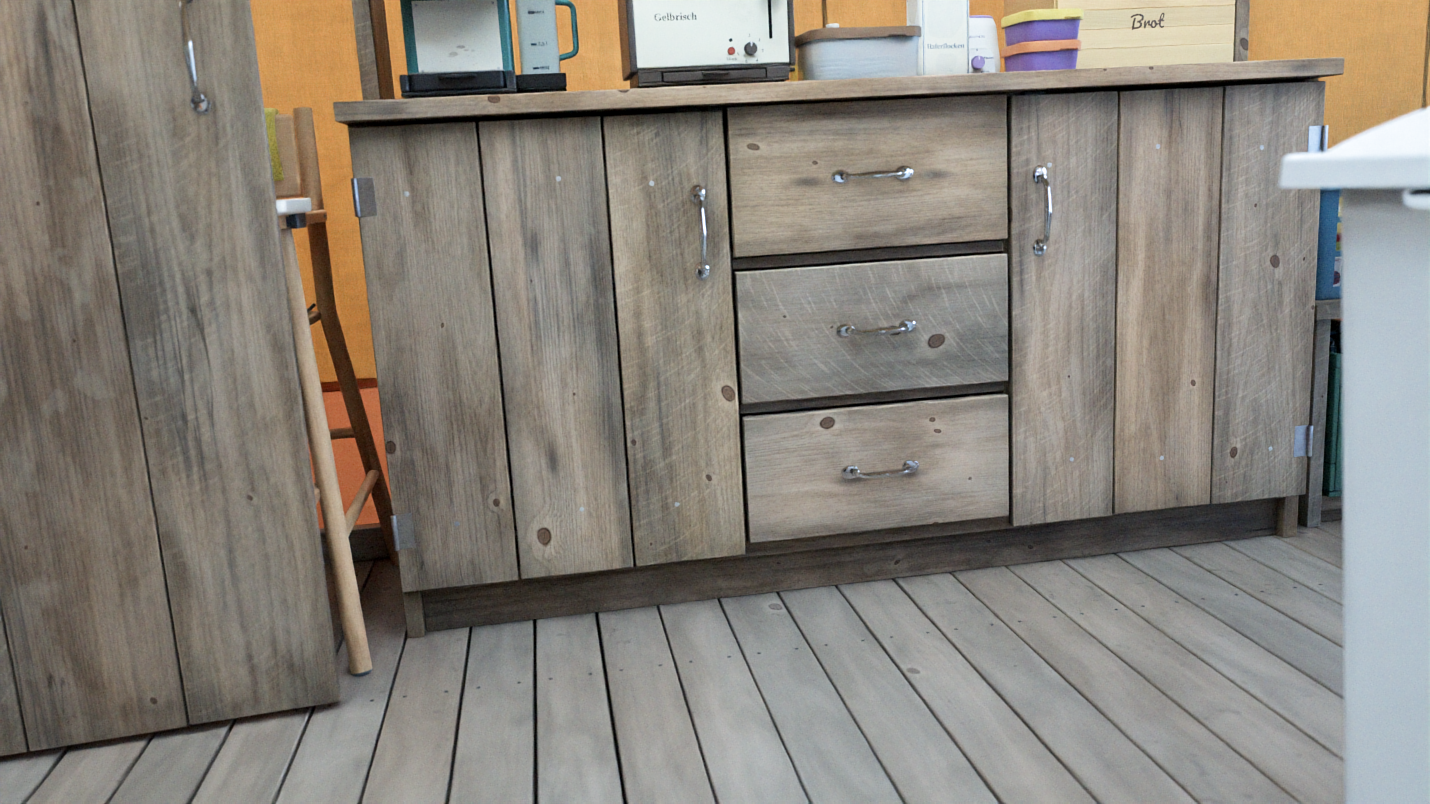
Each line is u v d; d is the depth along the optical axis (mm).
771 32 1856
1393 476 854
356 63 2223
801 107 1852
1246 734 1464
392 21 2206
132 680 1594
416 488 1864
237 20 1479
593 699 1667
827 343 1934
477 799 1412
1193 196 1995
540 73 1903
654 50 1831
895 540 2050
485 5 1880
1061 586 2003
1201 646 1729
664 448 1921
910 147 1894
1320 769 1373
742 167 1854
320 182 2073
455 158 1777
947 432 2001
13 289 1469
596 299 1855
